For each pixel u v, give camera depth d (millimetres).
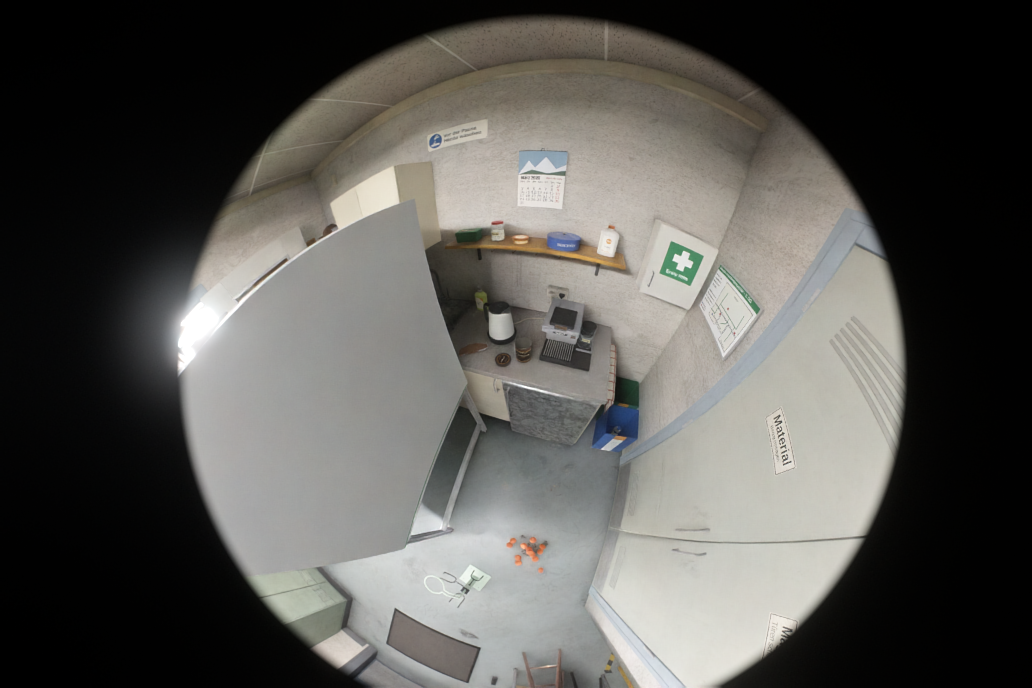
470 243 930
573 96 277
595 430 1819
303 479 197
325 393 293
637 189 622
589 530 1314
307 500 191
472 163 633
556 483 1569
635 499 1117
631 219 768
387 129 333
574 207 801
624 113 302
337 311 291
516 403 1314
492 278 1294
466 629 612
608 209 763
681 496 686
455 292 1455
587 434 1848
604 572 942
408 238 432
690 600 257
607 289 1163
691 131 258
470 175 698
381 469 512
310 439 240
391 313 486
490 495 1468
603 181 641
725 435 556
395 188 532
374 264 355
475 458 1651
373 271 362
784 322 313
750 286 481
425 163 571
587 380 1109
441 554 1070
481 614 747
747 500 321
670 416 1086
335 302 278
